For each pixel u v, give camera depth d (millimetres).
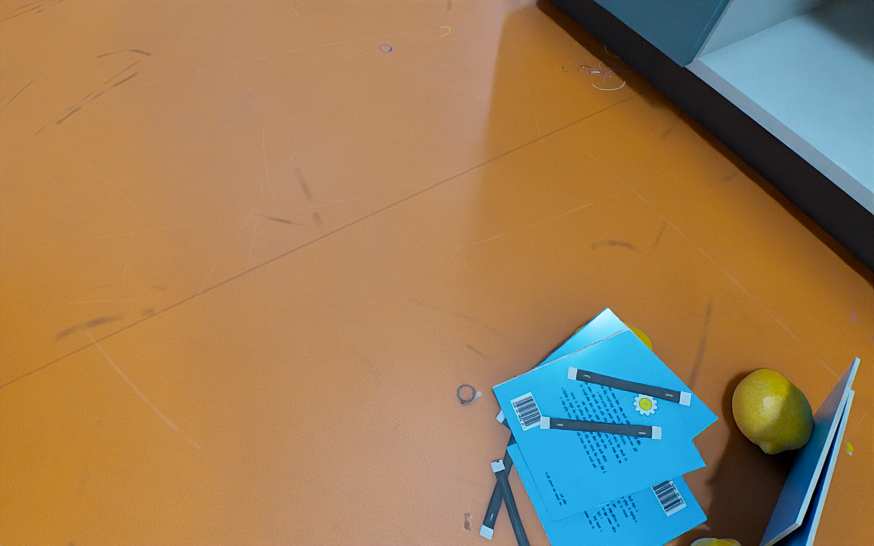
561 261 481
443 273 481
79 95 674
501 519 364
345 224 521
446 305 462
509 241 497
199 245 518
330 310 467
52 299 493
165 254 514
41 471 401
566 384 370
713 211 502
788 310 439
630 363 360
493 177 544
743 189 516
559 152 559
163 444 408
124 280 500
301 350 446
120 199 561
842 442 377
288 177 563
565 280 469
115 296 490
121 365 449
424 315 458
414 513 369
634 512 356
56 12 806
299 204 540
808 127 432
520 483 376
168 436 411
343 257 498
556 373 374
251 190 555
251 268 498
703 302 448
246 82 663
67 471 400
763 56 489
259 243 514
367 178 554
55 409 429
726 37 482
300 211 534
